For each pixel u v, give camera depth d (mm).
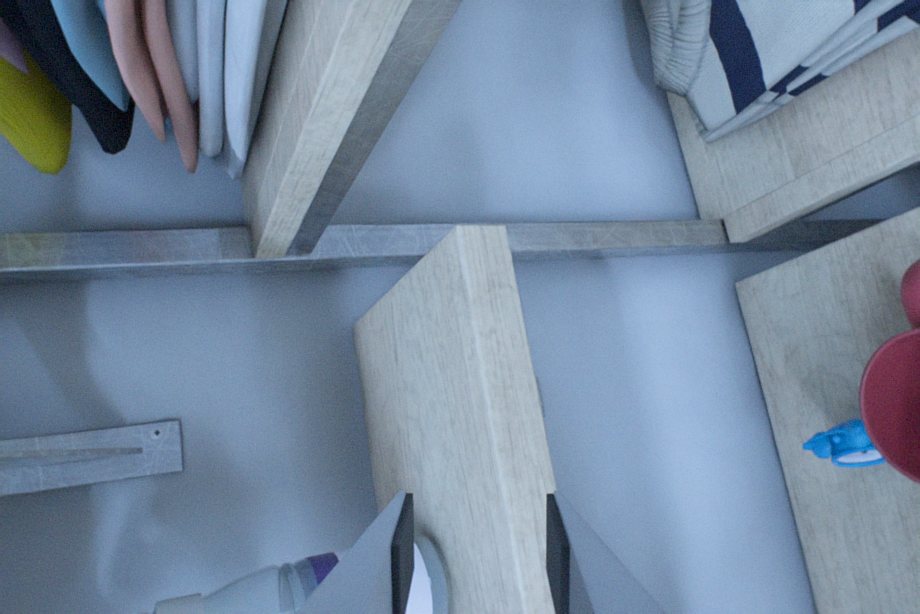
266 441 387
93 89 299
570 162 532
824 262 480
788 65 417
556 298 491
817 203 467
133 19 257
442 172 484
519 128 522
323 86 228
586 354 488
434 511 315
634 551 459
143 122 410
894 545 441
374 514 399
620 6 608
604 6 599
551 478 260
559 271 499
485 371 262
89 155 392
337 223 442
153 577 346
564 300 494
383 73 230
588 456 465
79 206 382
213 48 293
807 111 463
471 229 278
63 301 366
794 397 510
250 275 410
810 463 499
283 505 381
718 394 525
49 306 362
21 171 375
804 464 504
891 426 363
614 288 514
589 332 494
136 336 376
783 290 514
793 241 568
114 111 322
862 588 463
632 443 482
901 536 436
